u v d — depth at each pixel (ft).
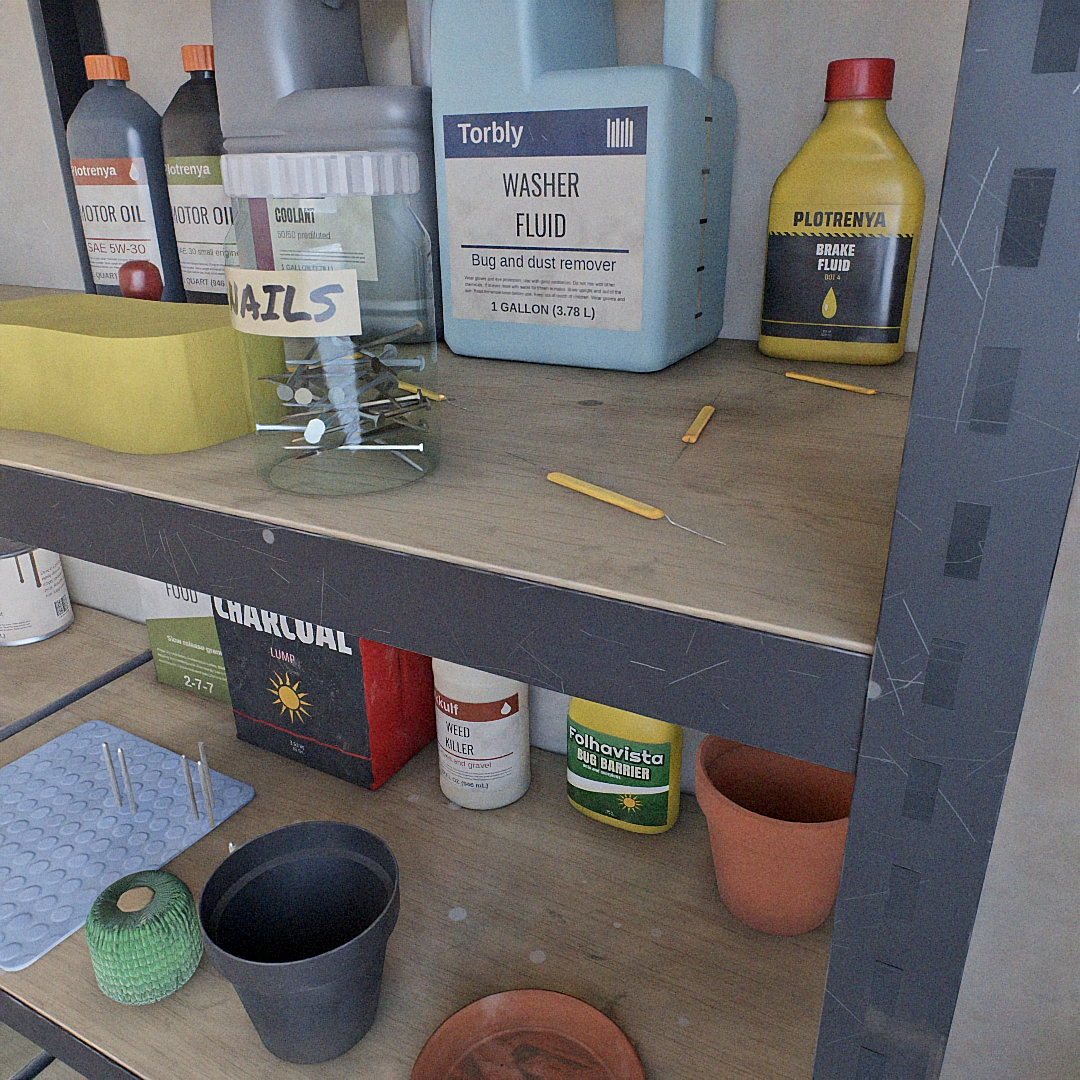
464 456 1.387
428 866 2.564
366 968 1.932
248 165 1.086
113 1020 2.115
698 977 2.202
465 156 1.890
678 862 2.564
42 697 3.416
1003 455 0.706
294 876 2.176
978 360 0.692
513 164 1.846
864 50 1.947
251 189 1.097
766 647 0.874
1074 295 0.648
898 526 0.764
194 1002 2.157
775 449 1.397
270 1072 1.988
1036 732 2.278
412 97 2.025
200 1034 2.078
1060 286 0.650
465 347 2.060
